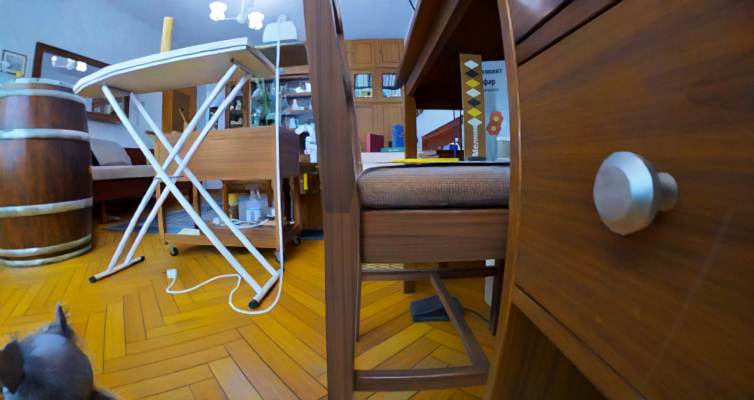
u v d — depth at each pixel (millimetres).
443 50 631
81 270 1049
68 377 208
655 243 81
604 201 85
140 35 3290
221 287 1030
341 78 285
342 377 311
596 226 120
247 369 574
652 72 78
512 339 217
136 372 502
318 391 516
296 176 1620
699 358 52
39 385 173
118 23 2845
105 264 1164
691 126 64
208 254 1440
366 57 4565
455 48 614
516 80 201
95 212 2721
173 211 2859
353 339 305
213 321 777
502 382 220
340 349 308
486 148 524
